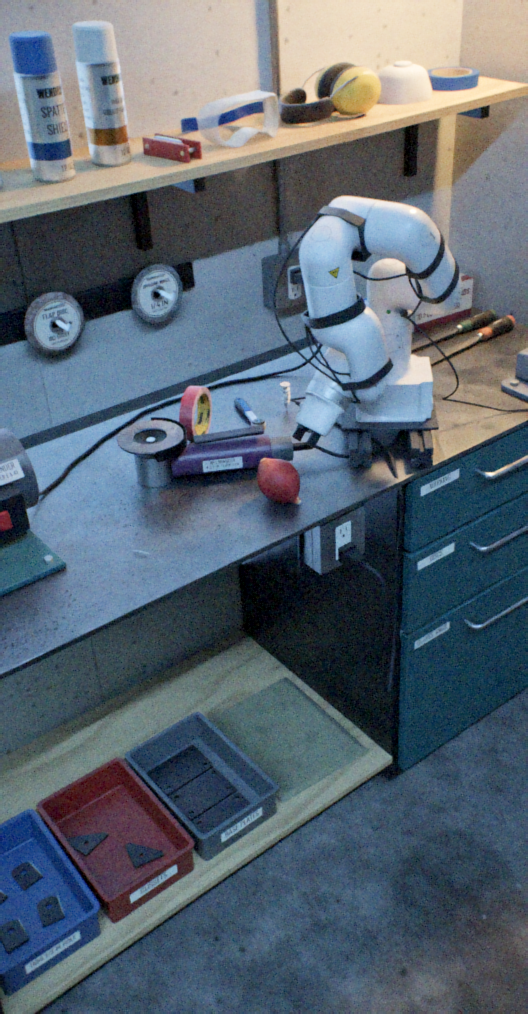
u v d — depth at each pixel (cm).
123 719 233.4
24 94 156.0
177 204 197.4
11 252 180.5
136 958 204.2
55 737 229.6
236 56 192.8
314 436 172.0
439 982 198.0
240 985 198.7
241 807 209.9
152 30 180.5
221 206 203.9
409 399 185.8
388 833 226.4
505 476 201.1
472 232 242.7
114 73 163.4
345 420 189.1
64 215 183.8
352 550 178.1
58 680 228.9
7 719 224.3
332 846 224.0
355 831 227.1
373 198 228.6
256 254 214.3
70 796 208.7
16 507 158.1
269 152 177.0
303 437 193.8
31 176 166.2
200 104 192.0
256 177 206.4
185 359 213.8
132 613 151.7
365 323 160.7
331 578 214.0
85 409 203.3
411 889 214.7
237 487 179.4
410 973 199.6
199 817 208.2
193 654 253.6
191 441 193.8
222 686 241.2
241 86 195.9
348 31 206.4
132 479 182.8
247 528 168.5
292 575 226.9
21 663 142.5
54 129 158.7
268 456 181.6
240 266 212.9
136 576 158.4
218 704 236.3
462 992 196.4
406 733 218.1
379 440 191.8
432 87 210.2
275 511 172.5
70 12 170.7
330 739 224.8
